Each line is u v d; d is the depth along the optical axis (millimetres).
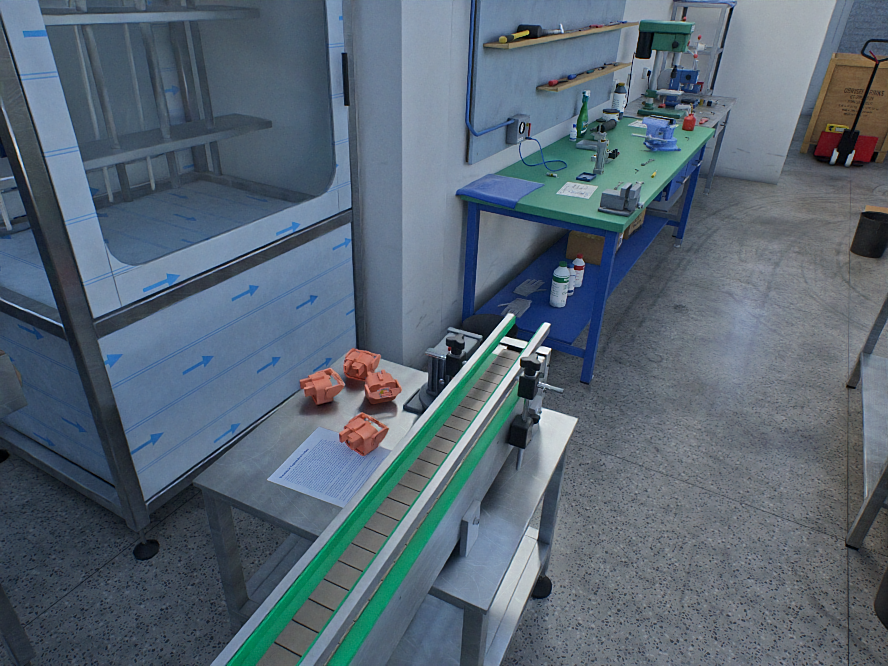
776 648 1806
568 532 2147
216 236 1883
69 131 1424
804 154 7047
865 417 2450
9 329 1878
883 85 6507
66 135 1421
